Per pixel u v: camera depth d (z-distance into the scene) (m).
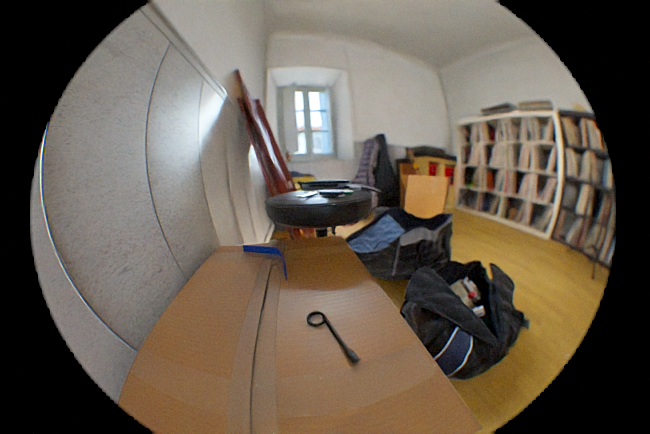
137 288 0.098
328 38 1.000
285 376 0.079
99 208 0.055
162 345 0.066
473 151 1.266
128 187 0.108
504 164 0.950
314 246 0.358
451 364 0.125
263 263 0.287
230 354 0.093
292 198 0.378
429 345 0.198
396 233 0.699
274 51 1.000
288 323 0.148
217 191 0.432
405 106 1.568
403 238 0.490
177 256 0.215
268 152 0.640
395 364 0.082
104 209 0.064
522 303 0.201
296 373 0.083
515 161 0.779
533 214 0.733
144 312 0.090
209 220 0.370
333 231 0.532
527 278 0.288
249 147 0.822
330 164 1.651
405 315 0.371
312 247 0.353
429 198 1.076
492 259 0.557
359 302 0.178
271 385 0.066
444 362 0.139
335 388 0.066
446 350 0.161
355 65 1.254
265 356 0.099
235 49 0.338
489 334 0.125
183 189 0.258
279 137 1.818
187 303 0.153
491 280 0.275
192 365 0.062
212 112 0.343
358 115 1.523
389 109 1.553
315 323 0.144
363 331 0.131
